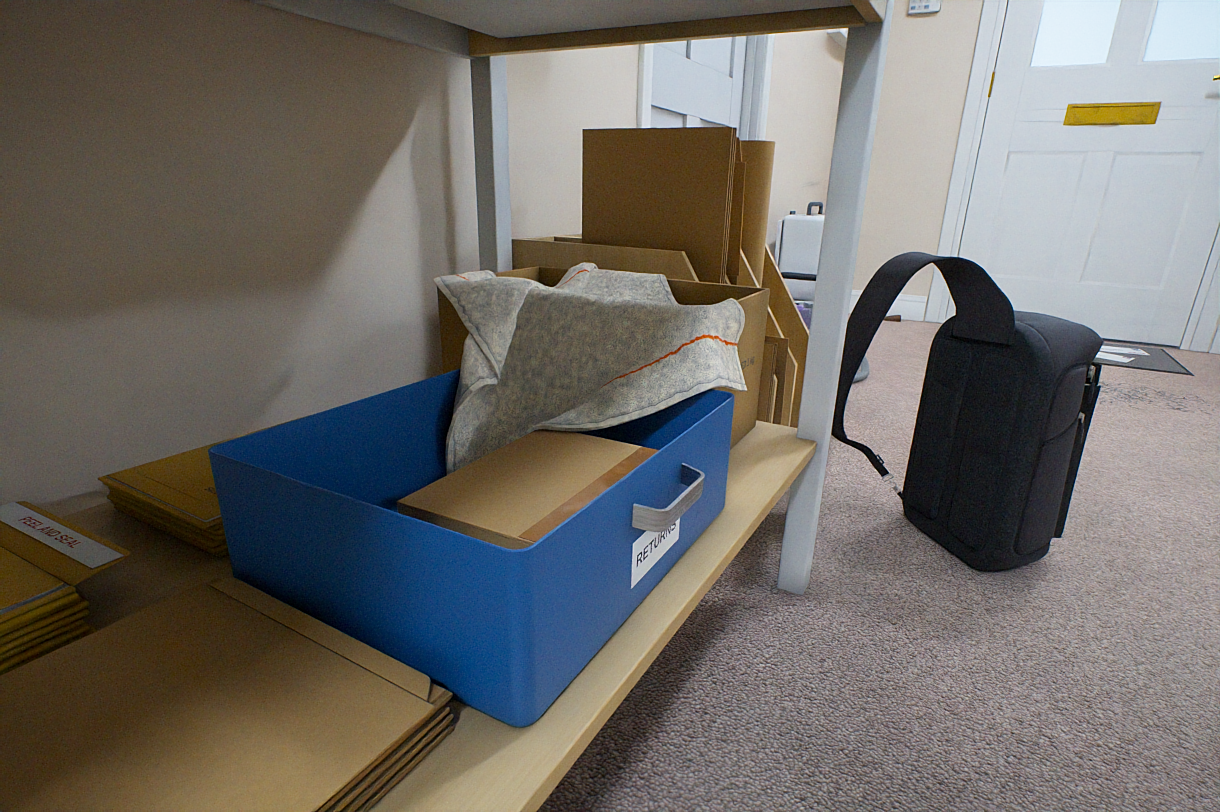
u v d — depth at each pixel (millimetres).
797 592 983
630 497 471
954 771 689
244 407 829
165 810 310
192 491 613
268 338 840
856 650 868
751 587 999
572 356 737
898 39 2948
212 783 324
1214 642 907
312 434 561
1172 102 2573
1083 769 696
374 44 892
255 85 766
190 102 710
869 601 974
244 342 813
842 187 793
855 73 752
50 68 604
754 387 907
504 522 485
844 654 859
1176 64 2537
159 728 355
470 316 760
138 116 671
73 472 681
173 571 558
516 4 750
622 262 1089
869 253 3262
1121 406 1959
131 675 392
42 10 592
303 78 814
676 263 1043
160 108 687
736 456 840
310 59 818
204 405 785
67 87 618
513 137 1170
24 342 626
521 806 357
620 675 455
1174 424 1812
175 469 658
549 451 618
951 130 2950
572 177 1349
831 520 1213
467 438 725
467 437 725
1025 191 2885
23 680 386
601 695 437
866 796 657
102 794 317
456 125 1048
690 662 836
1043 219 2883
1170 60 2549
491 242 1071
